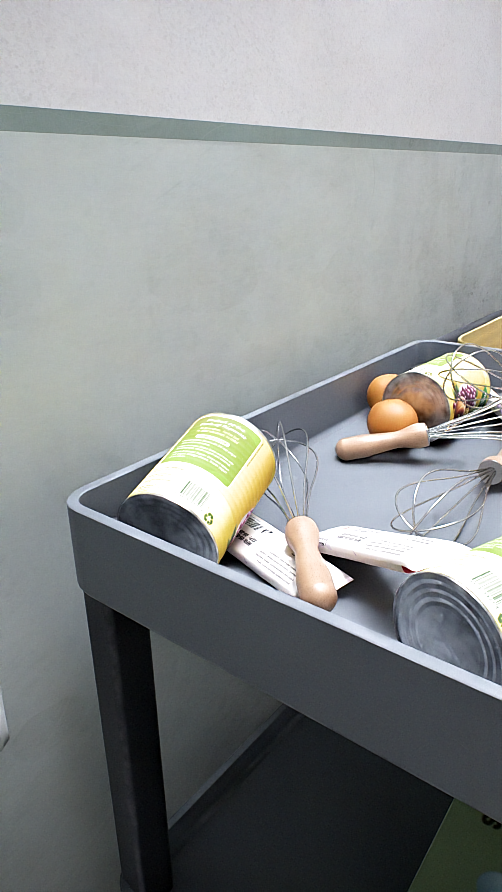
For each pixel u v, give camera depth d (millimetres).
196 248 567
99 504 466
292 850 644
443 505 546
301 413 656
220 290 604
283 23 593
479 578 315
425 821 670
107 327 509
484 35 931
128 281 516
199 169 550
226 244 597
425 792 702
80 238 472
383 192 802
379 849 643
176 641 400
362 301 820
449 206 964
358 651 307
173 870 627
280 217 651
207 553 423
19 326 449
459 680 277
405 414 633
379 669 303
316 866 629
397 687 299
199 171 550
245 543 470
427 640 339
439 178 917
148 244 524
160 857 584
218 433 463
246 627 354
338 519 527
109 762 532
